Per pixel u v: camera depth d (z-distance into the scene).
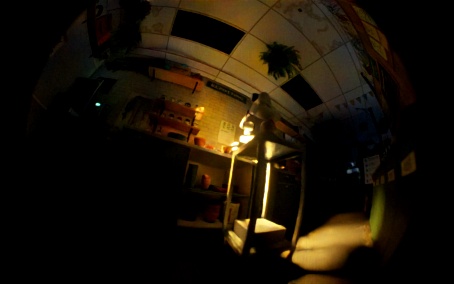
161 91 1.734
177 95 1.860
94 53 0.650
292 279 0.280
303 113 2.732
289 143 0.631
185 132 1.801
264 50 1.414
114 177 0.686
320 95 1.931
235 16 0.881
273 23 0.870
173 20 0.899
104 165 0.793
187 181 1.110
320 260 0.369
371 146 2.677
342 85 1.367
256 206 0.476
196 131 1.725
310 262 0.394
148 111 1.558
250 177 1.339
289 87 2.061
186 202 1.084
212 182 1.807
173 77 1.722
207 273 0.394
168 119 1.480
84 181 0.848
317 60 1.194
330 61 1.062
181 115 1.826
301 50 1.163
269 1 0.502
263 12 0.724
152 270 0.289
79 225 0.218
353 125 2.258
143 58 1.608
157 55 1.607
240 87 2.421
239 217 1.266
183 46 1.475
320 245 0.591
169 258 0.456
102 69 1.129
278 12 0.648
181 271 0.365
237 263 0.530
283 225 1.434
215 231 1.036
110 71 1.242
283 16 0.689
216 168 1.889
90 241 0.193
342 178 6.652
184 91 1.938
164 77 1.710
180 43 1.403
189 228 0.936
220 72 2.079
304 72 1.572
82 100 0.913
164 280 0.250
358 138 2.703
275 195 1.409
